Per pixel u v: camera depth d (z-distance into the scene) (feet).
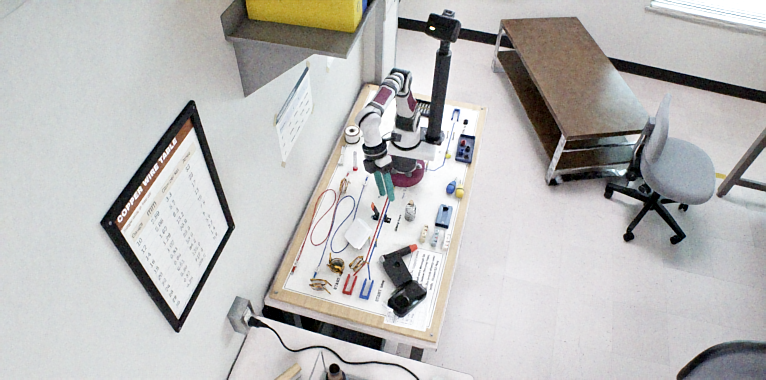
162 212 3.372
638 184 10.276
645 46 12.041
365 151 4.575
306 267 5.934
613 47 12.358
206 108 3.670
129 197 2.936
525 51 10.803
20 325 2.306
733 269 8.908
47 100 2.206
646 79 12.555
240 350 5.369
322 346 5.373
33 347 2.416
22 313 2.306
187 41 3.222
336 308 5.599
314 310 5.625
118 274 3.037
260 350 5.368
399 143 6.256
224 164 4.158
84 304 2.763
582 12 11.941
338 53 3.499
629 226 9.194
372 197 6.590
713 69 11.861
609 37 12.193
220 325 4.764
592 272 8.953
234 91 4.036
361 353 5.348
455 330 8.306
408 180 6.586
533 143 11.041
